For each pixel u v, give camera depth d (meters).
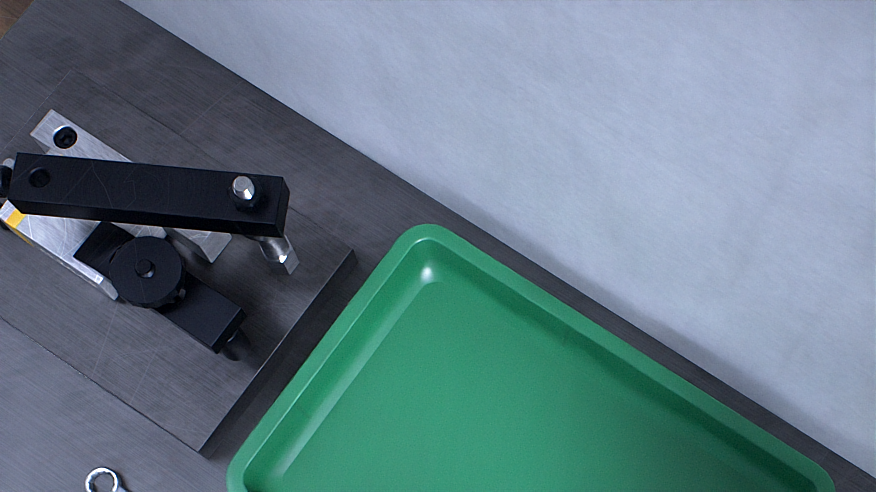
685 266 0.461
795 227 0.383
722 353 0.517
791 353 0.472
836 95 0.310
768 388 0.520
